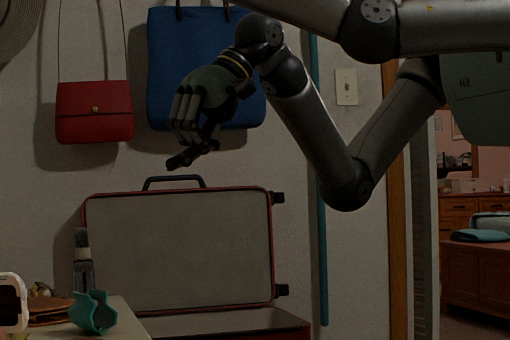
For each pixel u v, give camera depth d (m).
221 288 2.162
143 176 2.186
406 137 1.406
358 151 1.399
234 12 2.088
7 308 0.868
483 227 5.675
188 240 2.131
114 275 2.099
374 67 2.282
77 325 0.858
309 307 2.337
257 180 2.254
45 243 2.154
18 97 2.085
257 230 2.167
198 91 1.086
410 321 2.455
